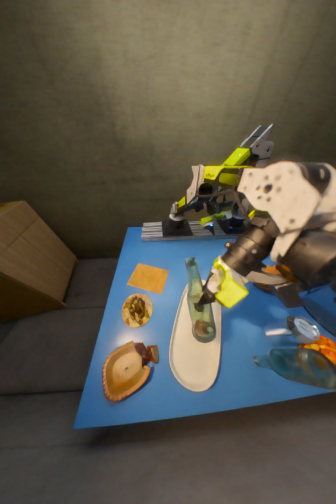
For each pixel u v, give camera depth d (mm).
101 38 459
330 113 664
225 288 140
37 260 888
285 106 637
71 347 890
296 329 274
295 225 117
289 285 164
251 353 329
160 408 259
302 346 319
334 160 856
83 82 538
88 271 1418
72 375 779
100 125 655
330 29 467
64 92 555
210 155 802
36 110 590
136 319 375
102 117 632
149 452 247
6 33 431
